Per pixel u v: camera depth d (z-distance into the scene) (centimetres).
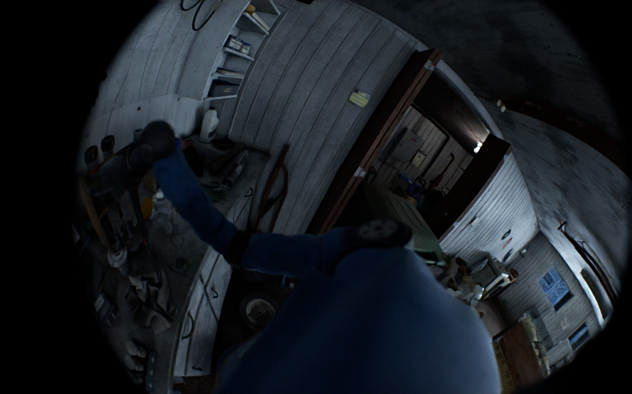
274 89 91.8
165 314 19.5
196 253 39.8
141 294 16.0
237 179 78.4
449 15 38.5
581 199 51.9
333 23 69.7
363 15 66.9
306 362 6.5
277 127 107.1
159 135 11.9
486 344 9.8
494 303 319.6
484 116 114.6
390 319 9.1
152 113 34.2
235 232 32.6
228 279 100.9
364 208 119.7
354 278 18.4
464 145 297.5
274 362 8.2
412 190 187.3
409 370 6.3
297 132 112.2
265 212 135.0
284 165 120.8
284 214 149.2
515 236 246.5
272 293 131.3
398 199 137.0
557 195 94.7
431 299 12.2
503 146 114.0
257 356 8.4
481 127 150.0
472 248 228.1
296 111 103.6
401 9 52.1
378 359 6.5
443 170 353.2
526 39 19.0
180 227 41.0
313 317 13.5
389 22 70.5
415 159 328.3
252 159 100.4
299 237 31.0
